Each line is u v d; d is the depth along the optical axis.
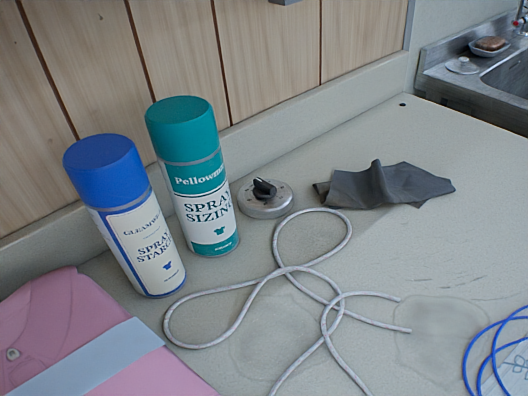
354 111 0.802
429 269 0.547
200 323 0.509
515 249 0.559
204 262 0.579
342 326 0.495
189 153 0.442
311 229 0.612
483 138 0.746
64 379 0.354
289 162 0.725
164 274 0.507
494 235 0.580
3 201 0.481
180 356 0.477
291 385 0.444
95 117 0.500
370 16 0.710
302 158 0.731
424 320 0.492
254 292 0.531
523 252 0.554
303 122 0.722
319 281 0.545
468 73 0.885
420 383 0.434
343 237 0.597
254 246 0.595
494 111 0.834
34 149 0.471
